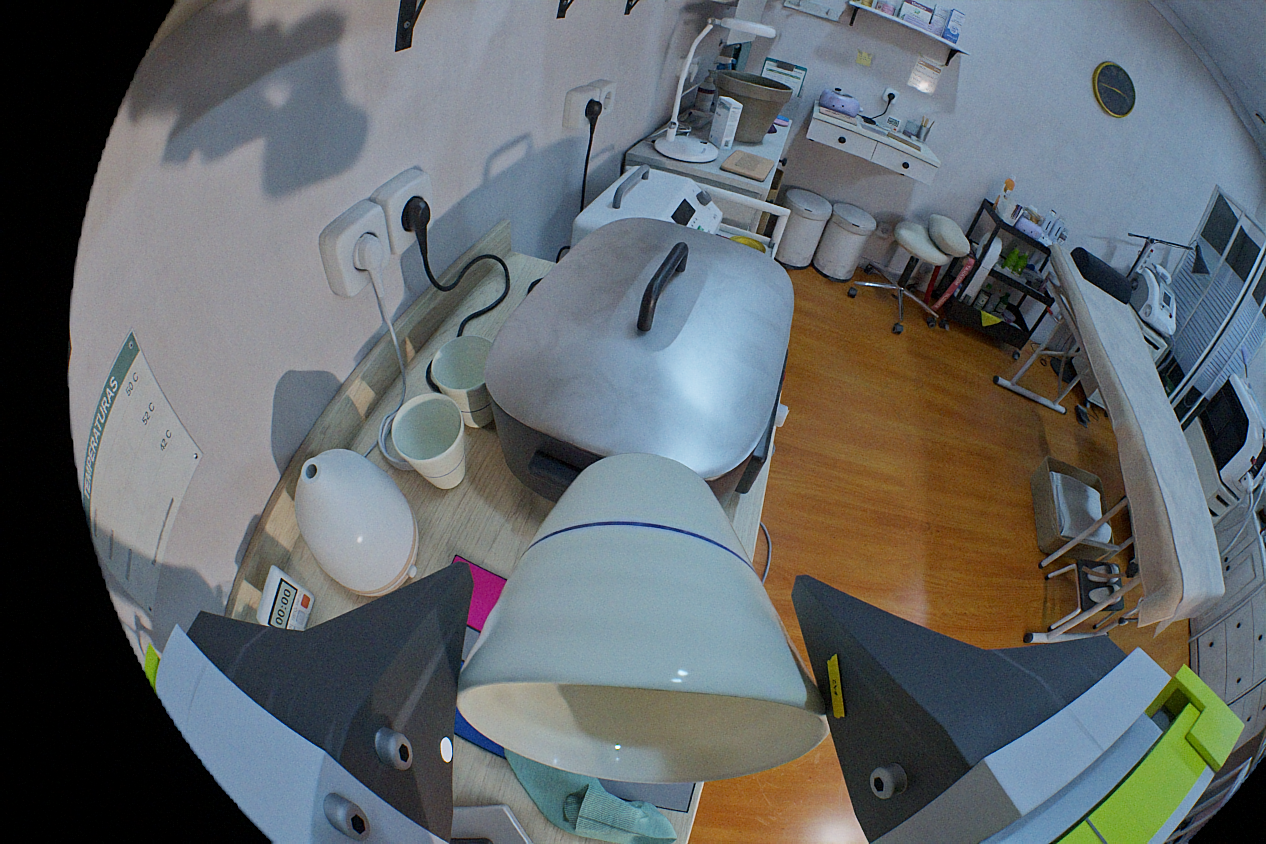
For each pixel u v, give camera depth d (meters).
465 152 0.484
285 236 0.231
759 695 0.056
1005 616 1.272
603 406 0.334
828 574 1.317
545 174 0.747
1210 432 1.190
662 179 0.952
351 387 0.377
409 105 0.334
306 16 0.122
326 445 0.339
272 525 0.237
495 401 0.325
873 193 2.410
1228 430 1.042
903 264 2.668
